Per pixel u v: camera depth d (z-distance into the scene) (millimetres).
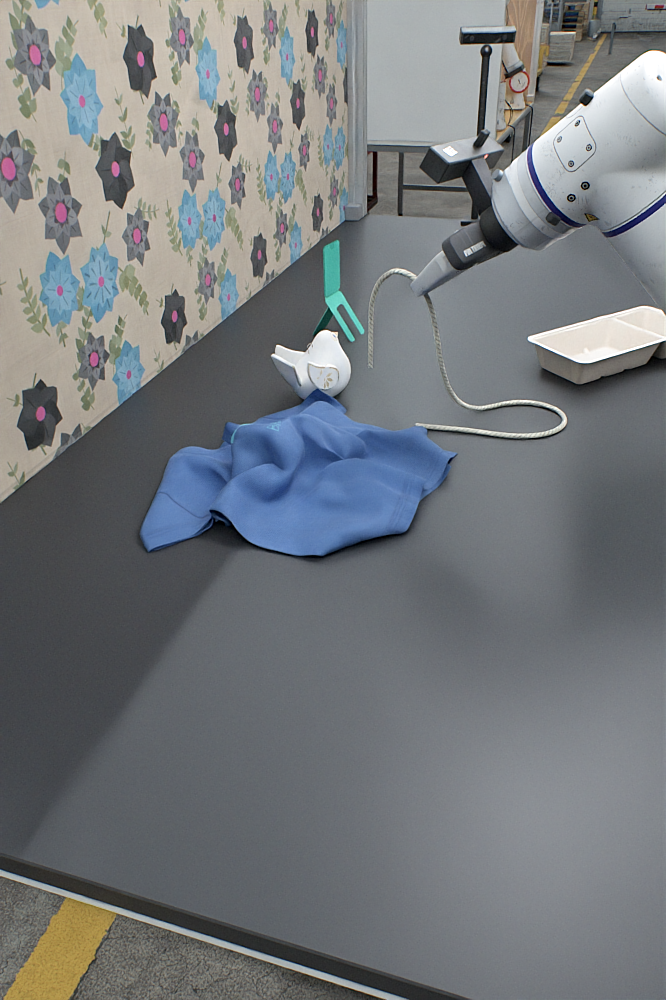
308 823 583
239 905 532
